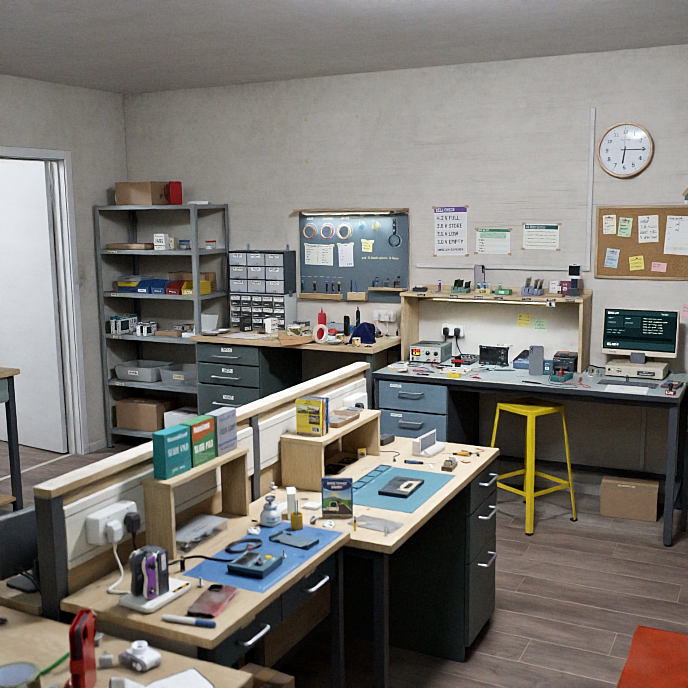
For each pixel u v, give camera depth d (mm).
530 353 4743
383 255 5492
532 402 4674
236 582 2168
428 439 3395
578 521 4690
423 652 3322
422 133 5276
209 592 2088
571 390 4394
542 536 4484
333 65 5104
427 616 3291
